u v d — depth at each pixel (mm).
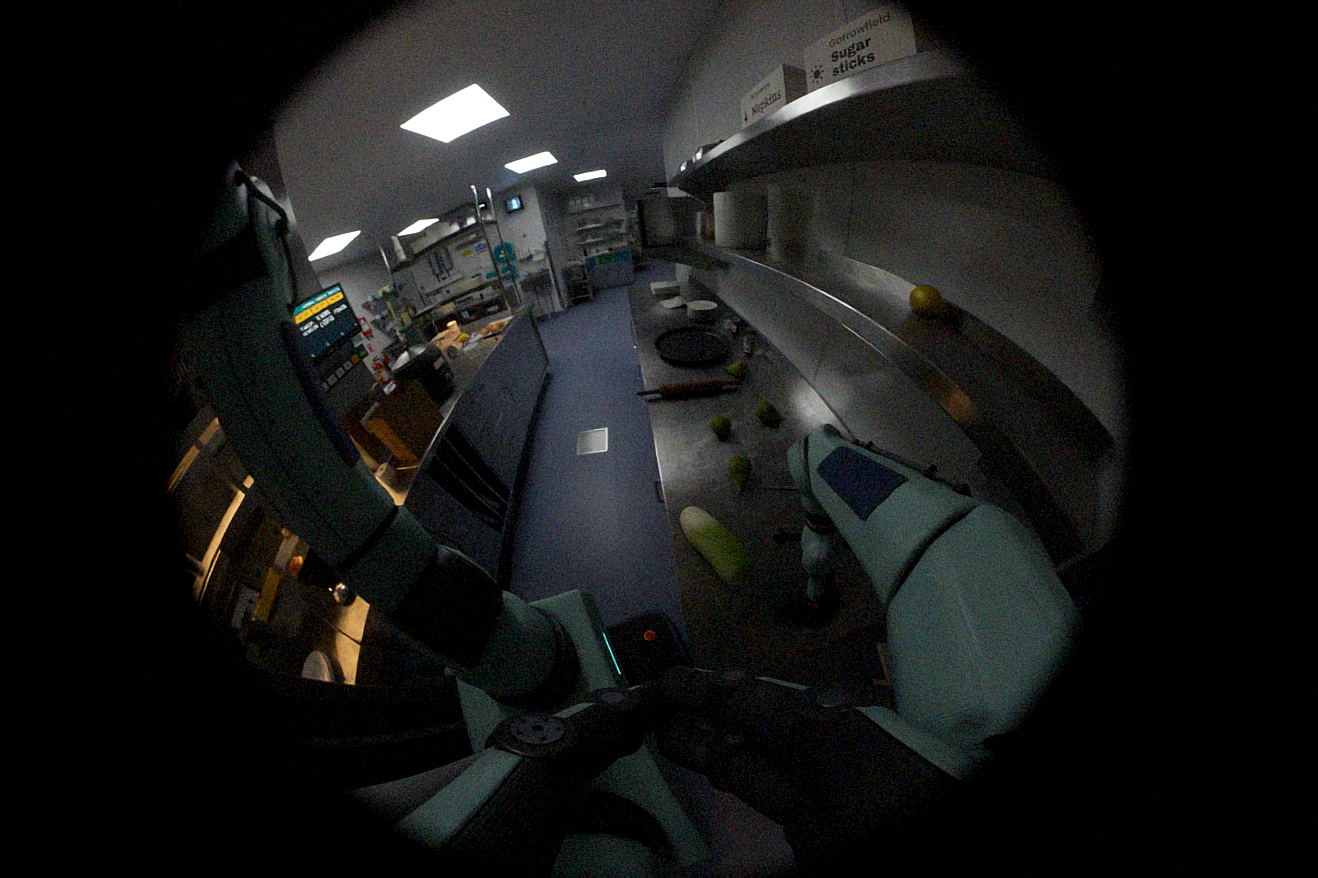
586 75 602
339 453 101
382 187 823
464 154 1085
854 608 313
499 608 220
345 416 583
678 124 1064
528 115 893
